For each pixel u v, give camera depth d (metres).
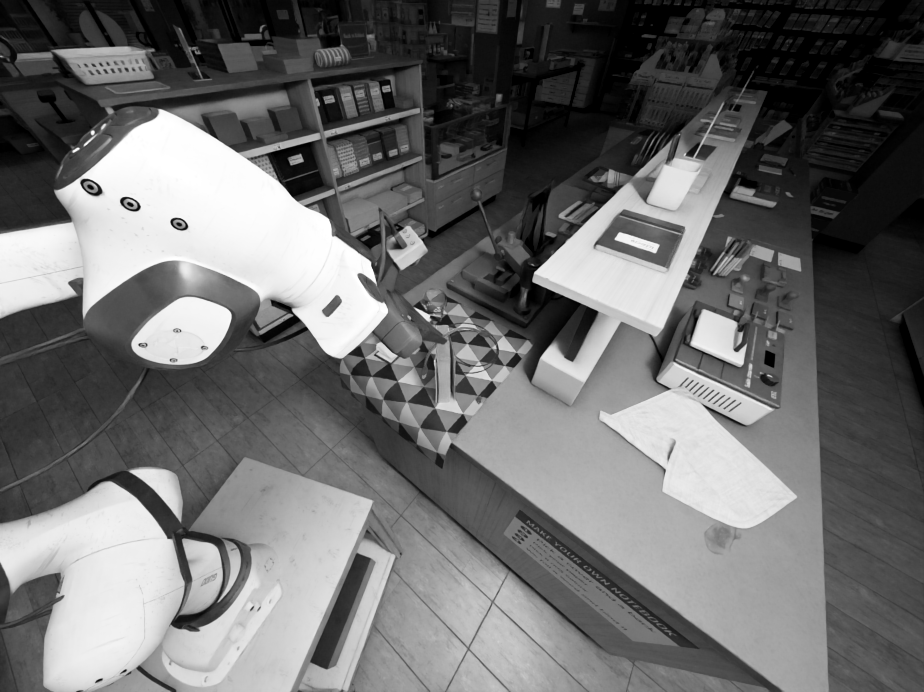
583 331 0.697
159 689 0.566
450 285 1.108
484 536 1.197
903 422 1.859
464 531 1.405
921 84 2.817
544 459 0.724
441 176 2.672
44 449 1.586
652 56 3.846
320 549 0.716
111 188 0.166
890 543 1.430
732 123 1.389
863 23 4.435
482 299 1.054
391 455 1.369
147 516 0.427
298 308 0.277
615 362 0.927
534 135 5.511
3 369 1.897
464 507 1.121
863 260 3.072
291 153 1.756
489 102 4.213
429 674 1.107
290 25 5.975
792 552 0.616
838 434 1.792
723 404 0.789
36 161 4.018
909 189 2.744
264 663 0.592
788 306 1.118
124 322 0.202
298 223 0.239
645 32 5.883
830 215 2.974
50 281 0.262
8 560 0.326
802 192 1.847
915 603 1.286
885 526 1.477
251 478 0.813
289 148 1.739
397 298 0.366
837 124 3.017
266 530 0.737
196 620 0.509
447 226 3.188
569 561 0.789
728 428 0.793
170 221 0.185
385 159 2.308
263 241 0.218
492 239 0.950
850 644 1.196
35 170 3.833
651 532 0.631
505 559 1.209
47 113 3.190
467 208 3.218
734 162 1.074
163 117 0.179
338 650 0.998
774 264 1.313
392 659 1.129
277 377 1.925
